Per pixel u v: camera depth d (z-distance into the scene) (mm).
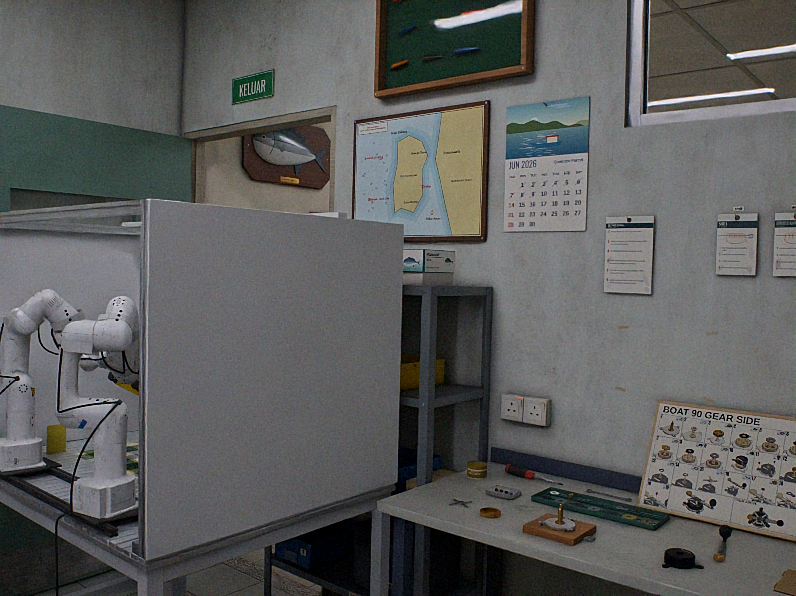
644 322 2144
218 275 1691
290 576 3362
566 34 2292
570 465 2283
